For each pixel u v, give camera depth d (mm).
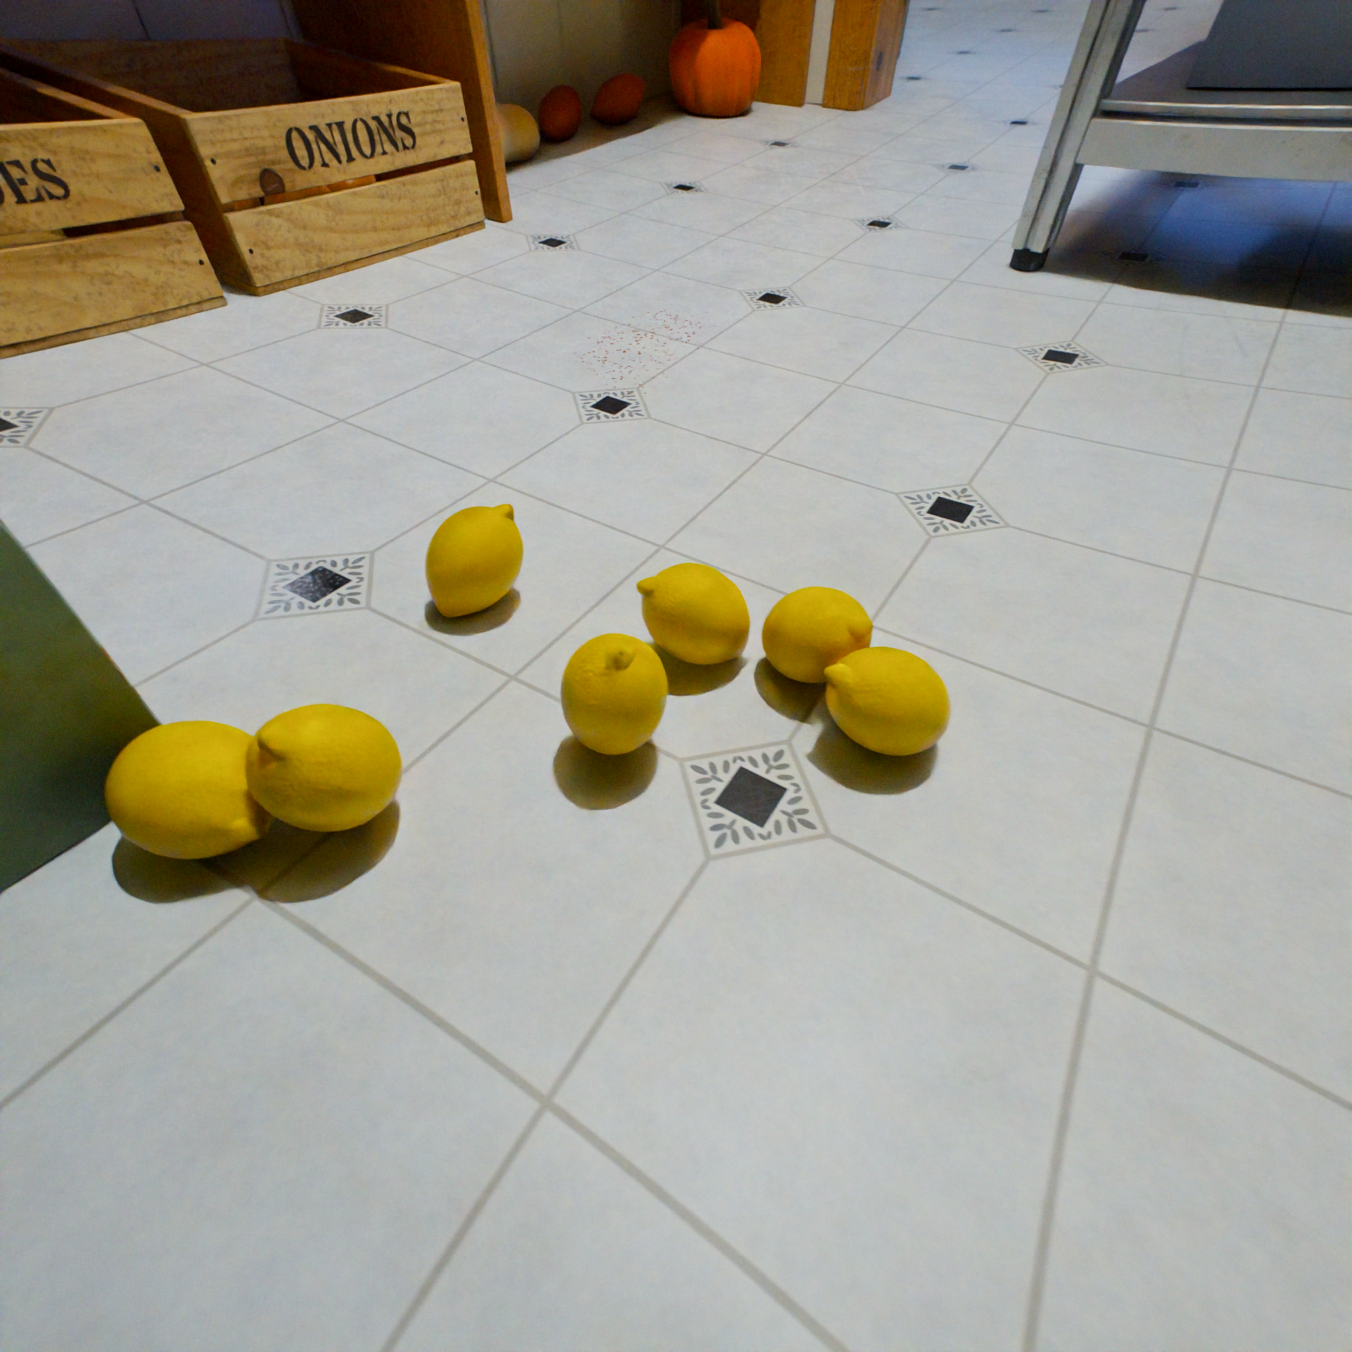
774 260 1036
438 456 653
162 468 619
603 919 353
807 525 593
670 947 344
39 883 368
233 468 625
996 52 2083
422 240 1011
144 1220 282
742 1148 292
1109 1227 283
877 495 626
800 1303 265
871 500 621
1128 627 511
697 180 1298
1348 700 467
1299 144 818
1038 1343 262
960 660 485
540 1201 281
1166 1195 291
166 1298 268
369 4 1037
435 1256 272
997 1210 284
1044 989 337
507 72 1398
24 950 346
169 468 620
